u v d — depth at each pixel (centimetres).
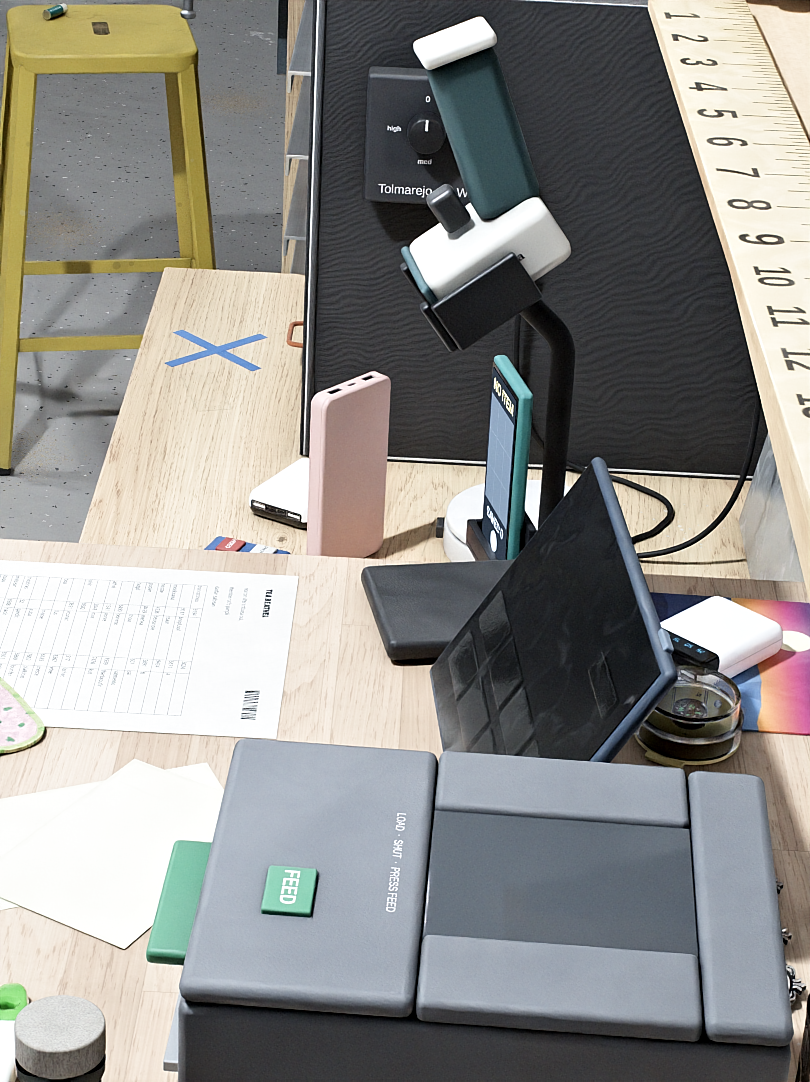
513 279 151.6
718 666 159.4
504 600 149.6
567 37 205.4
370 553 206.9
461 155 150.6
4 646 161.3
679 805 118.8
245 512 213.2
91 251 476.1
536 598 145.7
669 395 219.7
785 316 58.1
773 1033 104.4
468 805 118.1
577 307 216.2
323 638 164.3
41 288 458.4
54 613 165.4
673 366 218.4
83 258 472.6
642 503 218.3
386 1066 106.3
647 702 127.3
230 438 226.2
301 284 260.2
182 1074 107.3
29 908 136.3
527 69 206.7
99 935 134.4
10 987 128.6
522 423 179.5
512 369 182.4
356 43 206.1
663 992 106.0
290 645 163.3
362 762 120.9
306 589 170.1
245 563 173.0
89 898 137.3
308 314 217.2
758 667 163.1
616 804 118.7
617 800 119.0
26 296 454.6
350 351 218.6
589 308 216.2
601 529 142.6
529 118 208.6
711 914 111.1
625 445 222.0
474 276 151.4
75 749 150.9
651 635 130.3
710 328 216.7
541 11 204.5
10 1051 123.7
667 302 215.7
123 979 131.3
